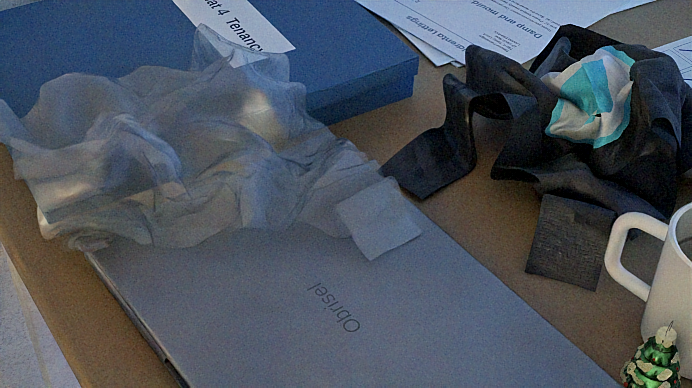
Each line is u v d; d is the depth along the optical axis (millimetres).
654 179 743
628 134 748
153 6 886
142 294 652
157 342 623
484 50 808
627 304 684
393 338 627
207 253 682
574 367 612
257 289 657
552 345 625
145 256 679
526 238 733
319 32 858
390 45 845
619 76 769
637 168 738
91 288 687
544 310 679
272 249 686
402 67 831
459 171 784
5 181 771
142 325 644
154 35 850
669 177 729
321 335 628
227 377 602
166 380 628
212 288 657
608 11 972
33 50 829
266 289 657
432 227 706
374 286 661
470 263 679
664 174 732
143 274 666
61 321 664
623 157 747
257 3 894
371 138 820
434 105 857
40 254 711
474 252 721
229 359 612
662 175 735
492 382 602
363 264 677
